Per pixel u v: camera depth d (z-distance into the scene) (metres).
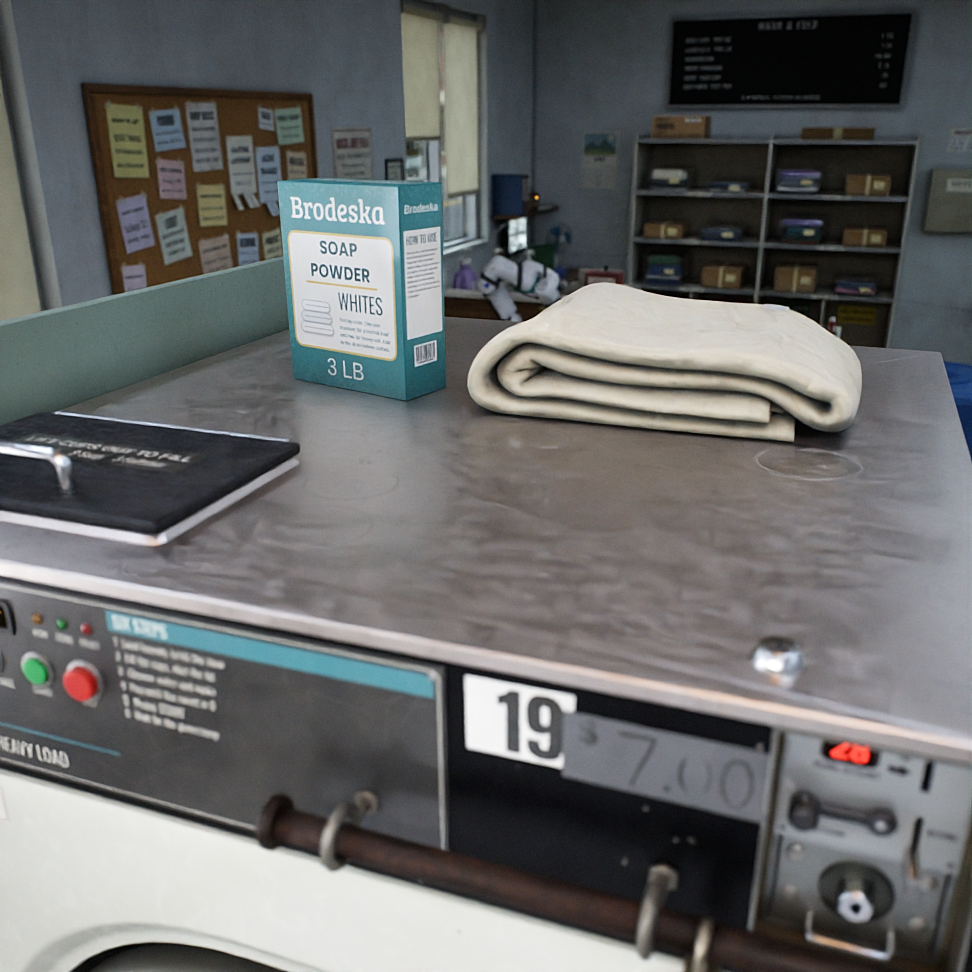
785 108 7.277
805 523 0.765
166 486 0.792
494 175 7.239
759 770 0.546
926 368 1.245
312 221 1.097
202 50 4.006
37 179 3.316
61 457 0.763
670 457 0.915
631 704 0.562
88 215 3.537
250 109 4.341
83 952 0.872
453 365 1.261
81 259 3.533
